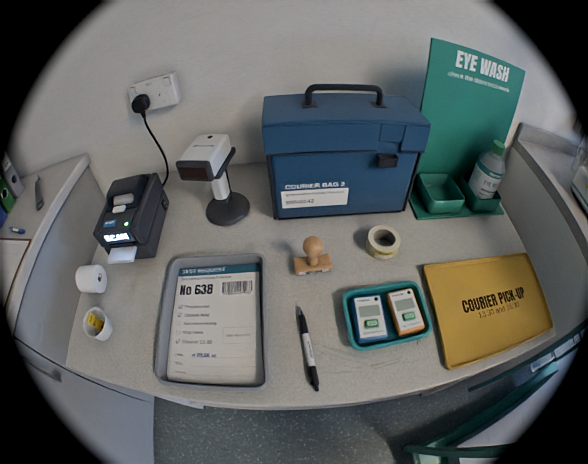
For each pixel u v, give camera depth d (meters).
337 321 0.420
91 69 0.414
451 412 0.867
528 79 0.438
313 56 0.481
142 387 0.338
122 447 0.525
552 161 0.534
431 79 0.405
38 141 0.515
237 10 0.389
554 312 0.445
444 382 0.336
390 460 0.766
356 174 0.478
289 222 0.554
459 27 0.385
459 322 0.395
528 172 0.563
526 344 0.344
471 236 0.516
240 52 0.465
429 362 0.361
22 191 0.528
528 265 0.450
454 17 0.368
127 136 0.585
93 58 0.393
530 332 0.353
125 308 0.431
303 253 0.505
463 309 0.409
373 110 0.413
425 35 0.421
